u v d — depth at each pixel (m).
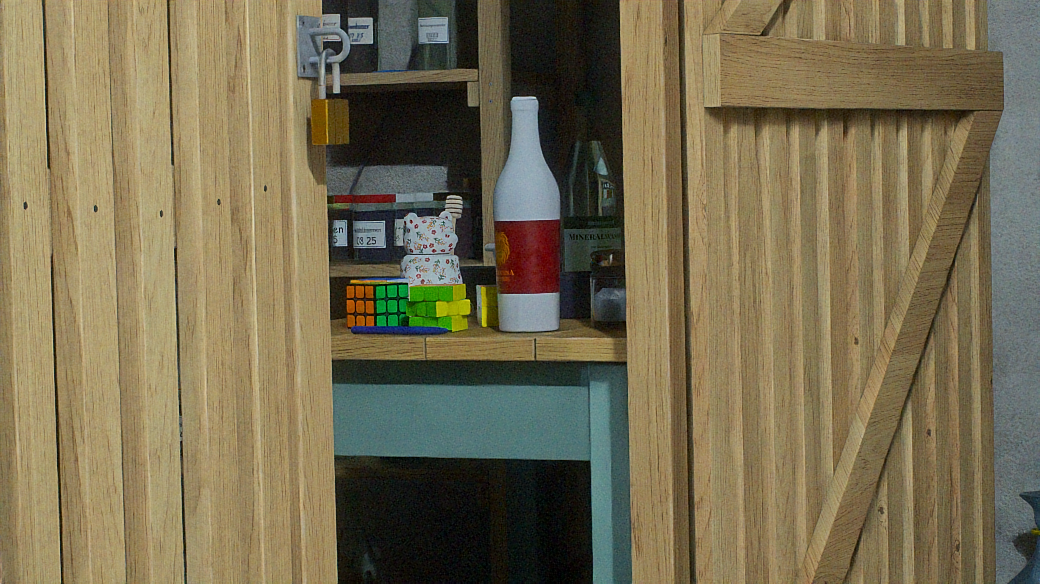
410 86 4.572
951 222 3.453
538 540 4.026
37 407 1.731
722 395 2.951
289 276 2.086
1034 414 4.447
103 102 1.810
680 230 2.973
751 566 3.015
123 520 1.833
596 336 3.101
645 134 2.930
